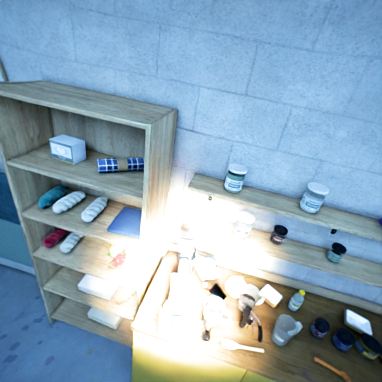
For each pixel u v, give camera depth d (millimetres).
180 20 1040
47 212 1435
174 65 1137
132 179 1254
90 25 1139
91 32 1153
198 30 1043
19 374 1758
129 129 1345
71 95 1138
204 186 1261
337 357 1270
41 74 1323
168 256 1676
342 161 1161
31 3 1168
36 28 1213
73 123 1415
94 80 1267
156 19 1061
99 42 1167
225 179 1361
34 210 1431
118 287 1858
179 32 1064
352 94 1018
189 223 1417
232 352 1202
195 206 1505
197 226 1405
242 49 1038
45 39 1226
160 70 1163
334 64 983
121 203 1623
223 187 1284
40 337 1926
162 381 1554
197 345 1206
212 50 1068
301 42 975
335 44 953
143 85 1218
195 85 1157
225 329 1299
